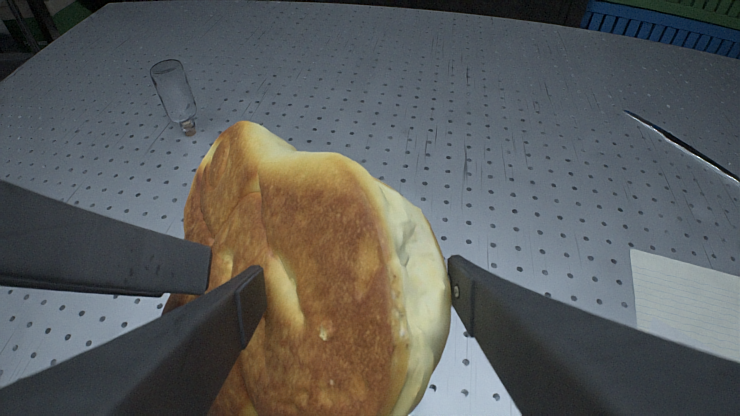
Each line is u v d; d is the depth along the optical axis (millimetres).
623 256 378
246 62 628
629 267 369
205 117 527
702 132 522
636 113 546
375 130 506
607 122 529
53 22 1213
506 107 545
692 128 527
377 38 683
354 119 522
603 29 960
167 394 61
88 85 596
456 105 546
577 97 568
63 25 1313
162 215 410
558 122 524
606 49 683
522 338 71
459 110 538
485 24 733
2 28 1374
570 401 53
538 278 362
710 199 432
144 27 741
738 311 332
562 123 523
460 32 705
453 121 521
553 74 611
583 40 703
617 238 393
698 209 421
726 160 481
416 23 728
